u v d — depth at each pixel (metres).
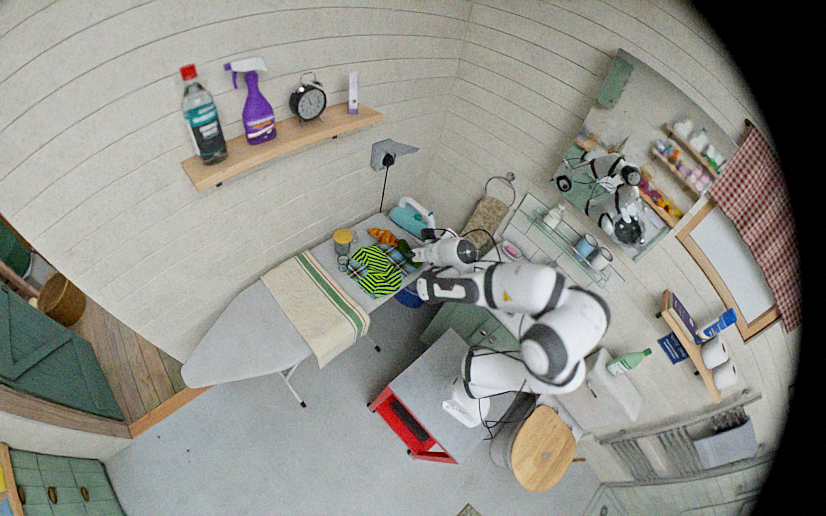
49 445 0.865
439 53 0.792
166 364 1.763
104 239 0.593
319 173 0.969
